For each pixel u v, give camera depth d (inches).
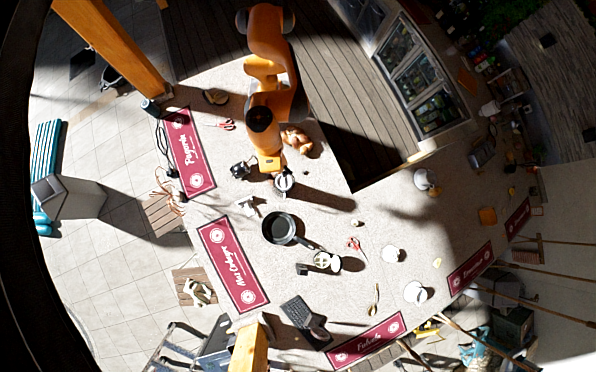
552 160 49.66
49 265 68.95
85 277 71.64
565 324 45.52
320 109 90.34
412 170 52.15
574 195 42.78
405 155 92.15
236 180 47.72
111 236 75.77
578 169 39.35
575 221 43.44
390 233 49.79
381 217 49.98
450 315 86.34
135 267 75.65
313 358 44.67
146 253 76.95
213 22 90.94
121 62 30.46
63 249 71.41
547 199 55.68
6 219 4.94
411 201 51.22
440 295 49.44
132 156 80.45
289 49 20.48
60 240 71.66
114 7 87.16
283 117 21.51
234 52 89.90
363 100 92.97
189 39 88.70
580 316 37.94
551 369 47.69
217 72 50.05
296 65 20.71
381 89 94.75
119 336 70.26
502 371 51.82
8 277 4.19
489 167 55.65
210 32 90.10
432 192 49.87
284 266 46.70
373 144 90.98
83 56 82.05
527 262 68.95
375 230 49.51
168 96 46.85
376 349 46.13
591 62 22.63
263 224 46.37
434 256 50.37
